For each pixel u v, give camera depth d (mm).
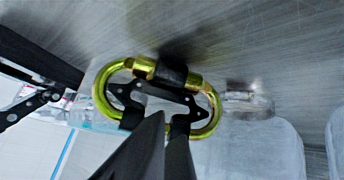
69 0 109
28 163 1015
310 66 121
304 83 143
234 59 132
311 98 164
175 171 90
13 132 983
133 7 104
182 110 298
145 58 137
